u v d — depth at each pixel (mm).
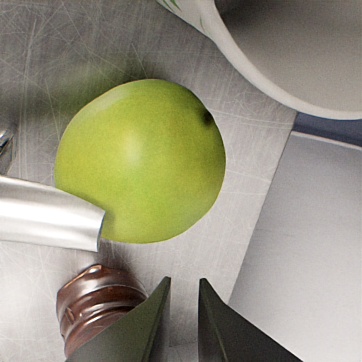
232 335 101
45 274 187
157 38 124
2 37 91
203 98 157
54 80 117
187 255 231
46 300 200
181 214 127
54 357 237
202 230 221
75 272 197
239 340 98
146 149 105
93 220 99
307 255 528
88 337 189
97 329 189
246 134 184
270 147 197
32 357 226
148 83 108
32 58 104
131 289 206
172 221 128
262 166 205
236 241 242
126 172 107
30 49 101
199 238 225
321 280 494
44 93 118
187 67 141
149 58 130
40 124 128
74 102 129
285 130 192
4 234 91
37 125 127
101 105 103
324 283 491
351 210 716
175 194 119
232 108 168
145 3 109
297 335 402
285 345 385
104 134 102
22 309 195
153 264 223
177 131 109
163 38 125
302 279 480
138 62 129
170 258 226
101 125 102
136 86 106
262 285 444
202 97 156
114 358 82
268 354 93
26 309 196
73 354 81
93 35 110
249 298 419
